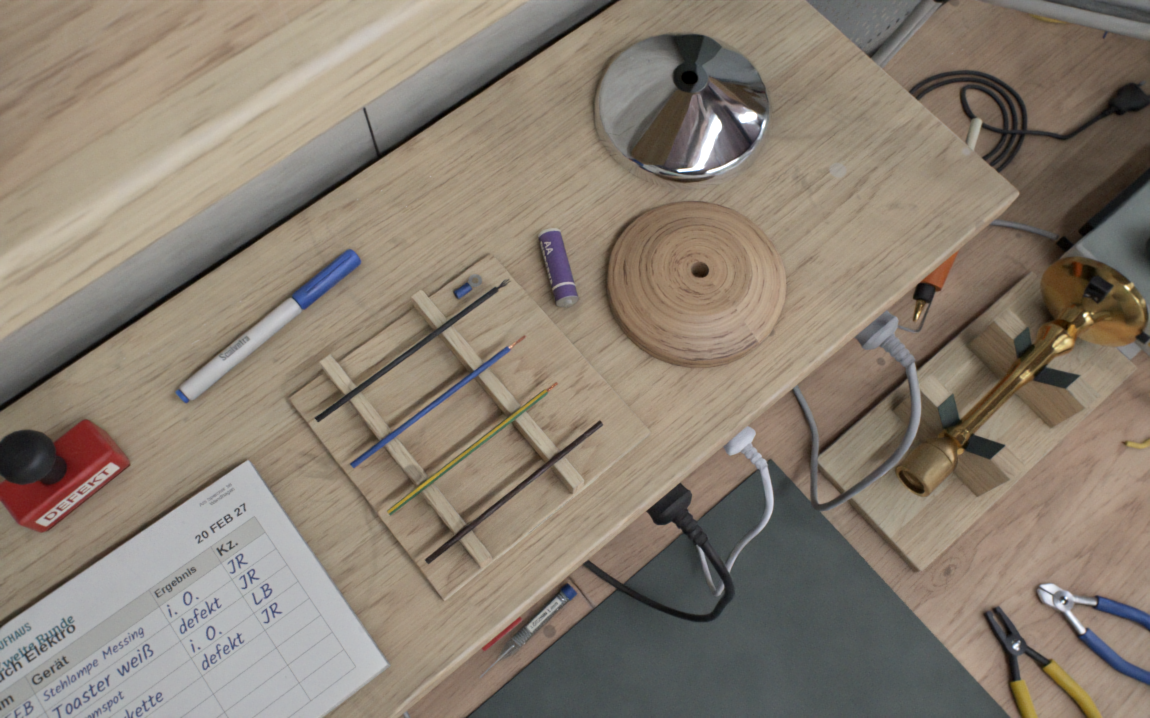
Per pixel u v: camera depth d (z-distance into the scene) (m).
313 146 0.598
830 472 0.983
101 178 0.169
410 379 0.564
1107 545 0.979
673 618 0.943
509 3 0.203
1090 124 1.145
